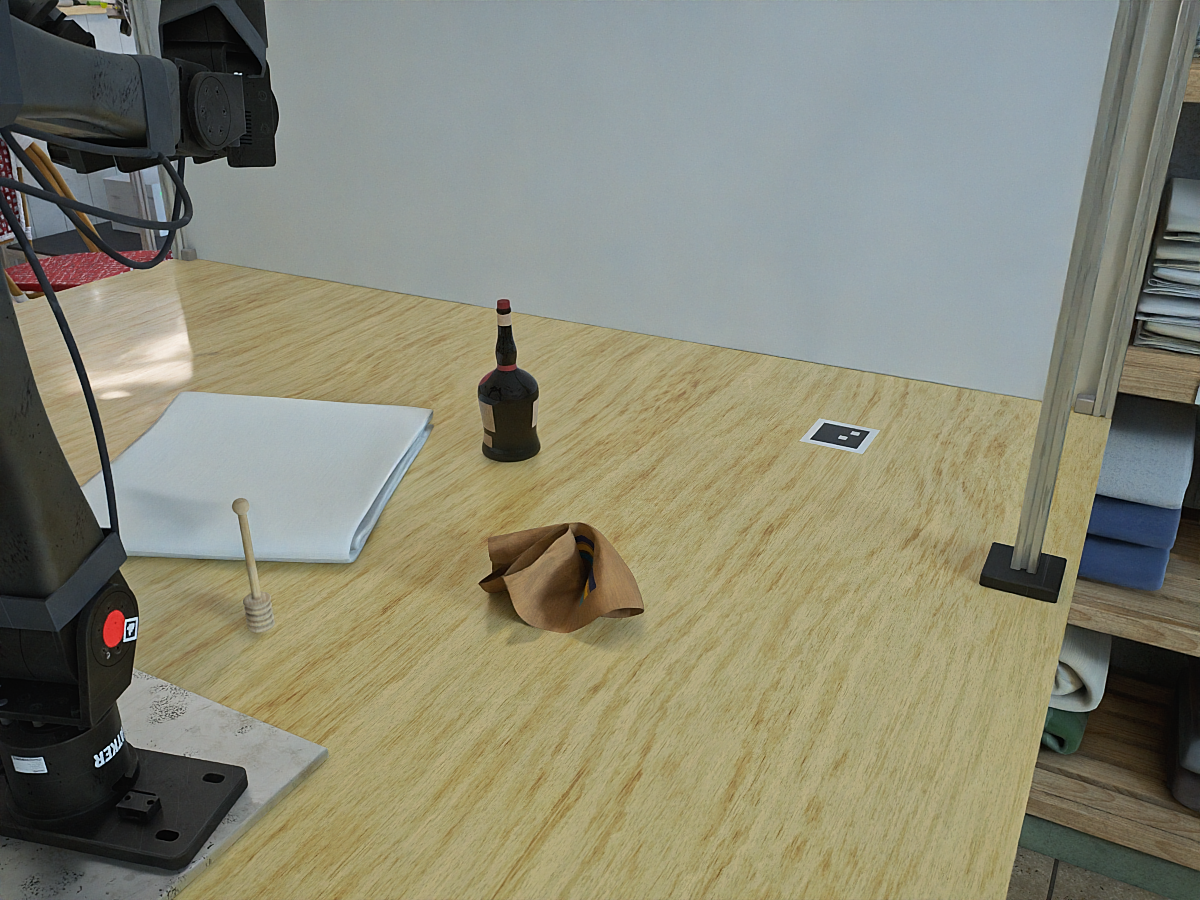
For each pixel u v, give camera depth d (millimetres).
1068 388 787
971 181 1164
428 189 1516
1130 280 1112
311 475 1005
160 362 1337
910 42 1140
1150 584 1459
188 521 908
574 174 1395
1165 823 1548
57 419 1172
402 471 1041
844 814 631
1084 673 1586
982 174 1156
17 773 586
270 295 1603
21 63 503
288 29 1526
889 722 707
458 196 1496
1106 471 1426
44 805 594
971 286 1207
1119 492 1418
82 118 560
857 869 593
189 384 1268
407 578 871
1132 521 1446
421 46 1431
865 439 1121
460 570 882
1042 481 827
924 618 818
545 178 1418
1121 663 1915
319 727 702
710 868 593
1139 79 1053
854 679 749
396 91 1478
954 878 587
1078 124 1094
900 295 1250
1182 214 1314
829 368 1316
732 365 1326
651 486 1022
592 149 1368
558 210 1427
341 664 765
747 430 1143
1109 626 1439
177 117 640
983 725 704
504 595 848
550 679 749
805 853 603
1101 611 1437
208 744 675
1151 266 1417
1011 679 749
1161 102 1035
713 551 910
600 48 1311
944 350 1250
